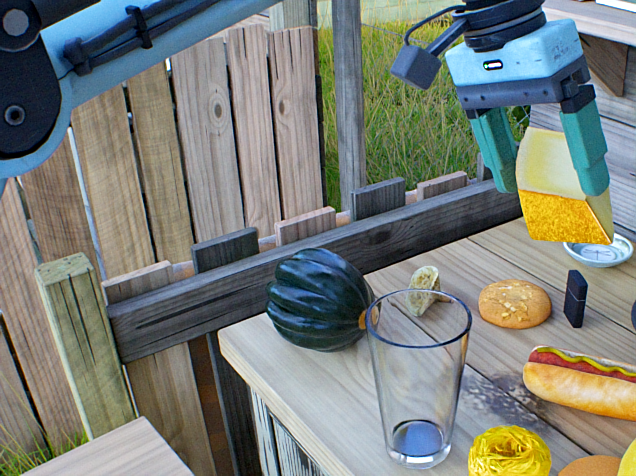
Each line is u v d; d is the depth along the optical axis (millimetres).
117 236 1604
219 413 1034
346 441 686
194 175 1660
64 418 1714
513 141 602
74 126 1432
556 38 493
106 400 807
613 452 670
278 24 1661
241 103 1652
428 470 654
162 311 816
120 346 800
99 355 777
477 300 896
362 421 710
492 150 591
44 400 1659
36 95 295
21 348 1566
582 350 808
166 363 886
